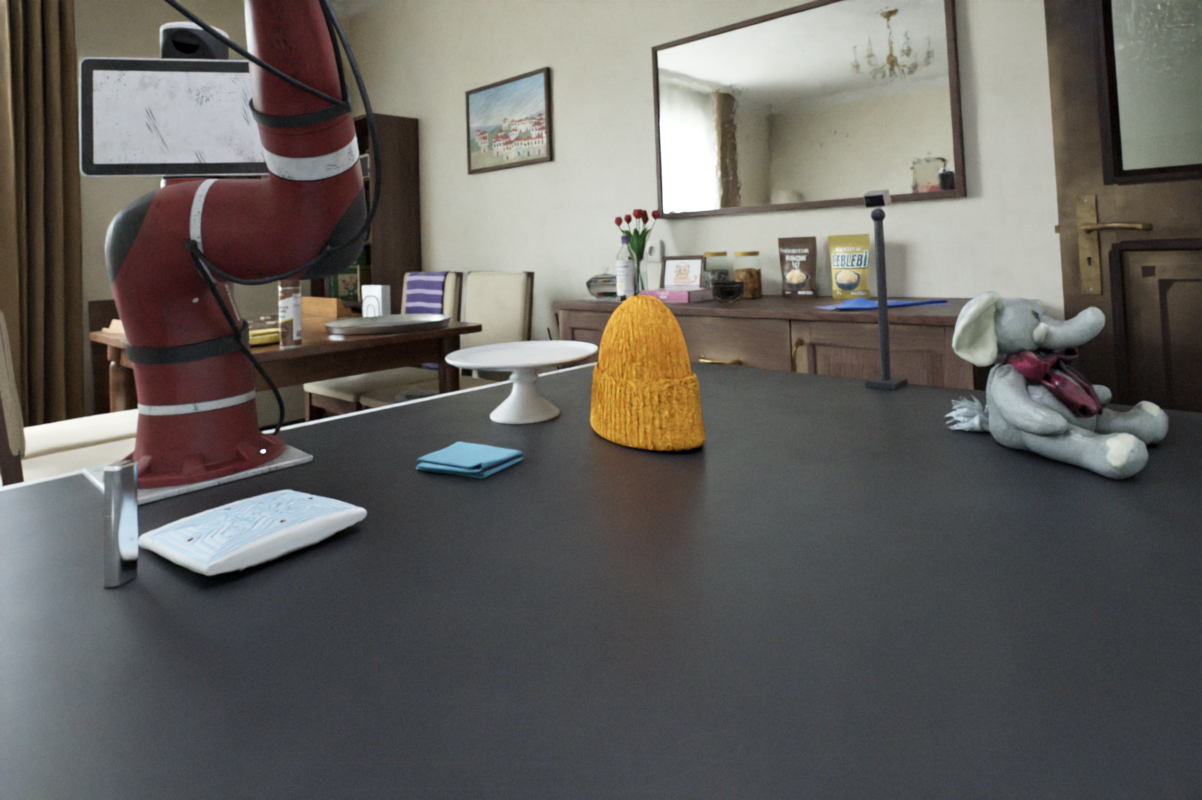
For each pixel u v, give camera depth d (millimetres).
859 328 1634
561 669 456
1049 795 340
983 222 1865
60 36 3032
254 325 2504
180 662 481
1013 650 457
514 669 457
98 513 777
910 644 468
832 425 1036
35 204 2915
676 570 591
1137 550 592
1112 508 683
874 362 1612
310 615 536
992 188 1851
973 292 1880
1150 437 860
